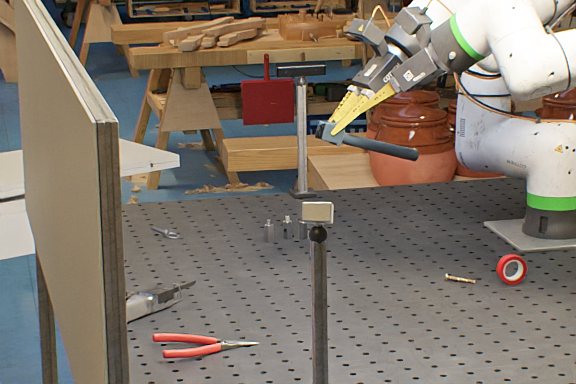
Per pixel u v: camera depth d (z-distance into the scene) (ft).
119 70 37.693
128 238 12.895
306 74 13.896
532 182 12.566
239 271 11.955
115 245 7.727
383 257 12.241
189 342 10.374
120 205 7.677
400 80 10.705
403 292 11.385
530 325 10.640
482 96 12.645
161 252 12.486
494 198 13.925
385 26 28.593
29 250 15.417
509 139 12.571
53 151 10.131
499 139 12.629
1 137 30.580
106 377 7.847
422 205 13.738
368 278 11.725
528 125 12.581
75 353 9.507
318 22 27.021
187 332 10.631
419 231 12.937
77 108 8.264
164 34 25.902
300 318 10.868
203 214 13.581
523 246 12.351
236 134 30.450
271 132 30.568
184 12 36.398
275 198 14.067
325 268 8.065
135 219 13.464
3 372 18.150
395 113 17.054
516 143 12.539
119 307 7.785
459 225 13.092
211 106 26.376
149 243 12.741
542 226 12.595
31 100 11.976
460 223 13.151
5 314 20.172
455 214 13.430
